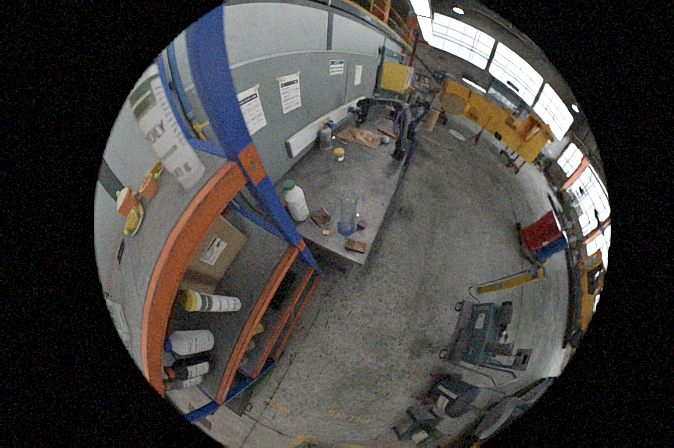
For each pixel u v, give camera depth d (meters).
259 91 0.405
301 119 0.763
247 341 0.360
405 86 1.453
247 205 0.742
